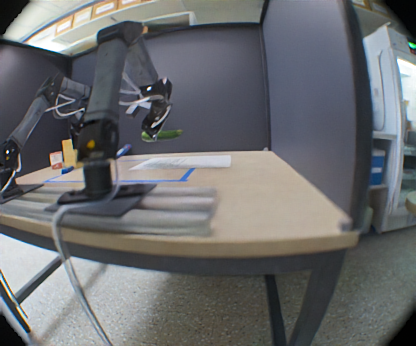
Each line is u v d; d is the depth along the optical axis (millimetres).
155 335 864
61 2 1743
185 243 327
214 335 872
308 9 388
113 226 350
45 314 834
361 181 275
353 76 254
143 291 1207
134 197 414
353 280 1082
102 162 393
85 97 798
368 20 1448
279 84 875
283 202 452
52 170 1019
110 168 416
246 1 1643
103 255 367
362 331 672
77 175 839
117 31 393
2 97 701
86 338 760
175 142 1295
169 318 992
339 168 381
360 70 239
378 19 1331
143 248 338
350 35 227
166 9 1763
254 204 453
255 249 317
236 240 317
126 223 351
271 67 1004
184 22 1710
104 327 868
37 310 841
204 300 1137
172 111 1256
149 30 1699
